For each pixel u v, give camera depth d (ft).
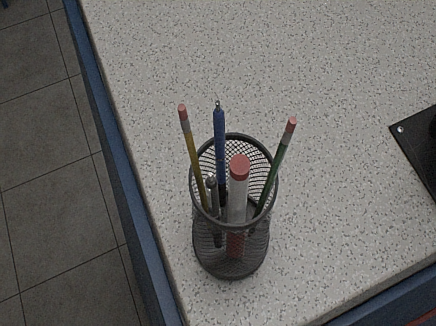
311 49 2.159
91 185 5.461
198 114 1.996
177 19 2.235
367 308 1.761
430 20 2.244
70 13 2.409
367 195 1.834
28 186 5.449
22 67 6.218
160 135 1.948
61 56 6.305
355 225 1.779
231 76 2.087
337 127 1.972
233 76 2.087
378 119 1.992
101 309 4.836
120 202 2.771
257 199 1.823
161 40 2.176
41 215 5.291
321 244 1.744
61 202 5.363
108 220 5.270
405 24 2.231
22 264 5.040
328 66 2.116
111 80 2.072
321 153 1.916
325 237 1.757
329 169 1.884
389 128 1.959
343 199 1.826
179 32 2.199
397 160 1.904
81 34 2.347
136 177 2.111
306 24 2.227
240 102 2.025
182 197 1.825
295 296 1.659
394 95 2.047
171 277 1.745
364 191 1.842
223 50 2.152
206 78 2.081
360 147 1.930
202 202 1.592
